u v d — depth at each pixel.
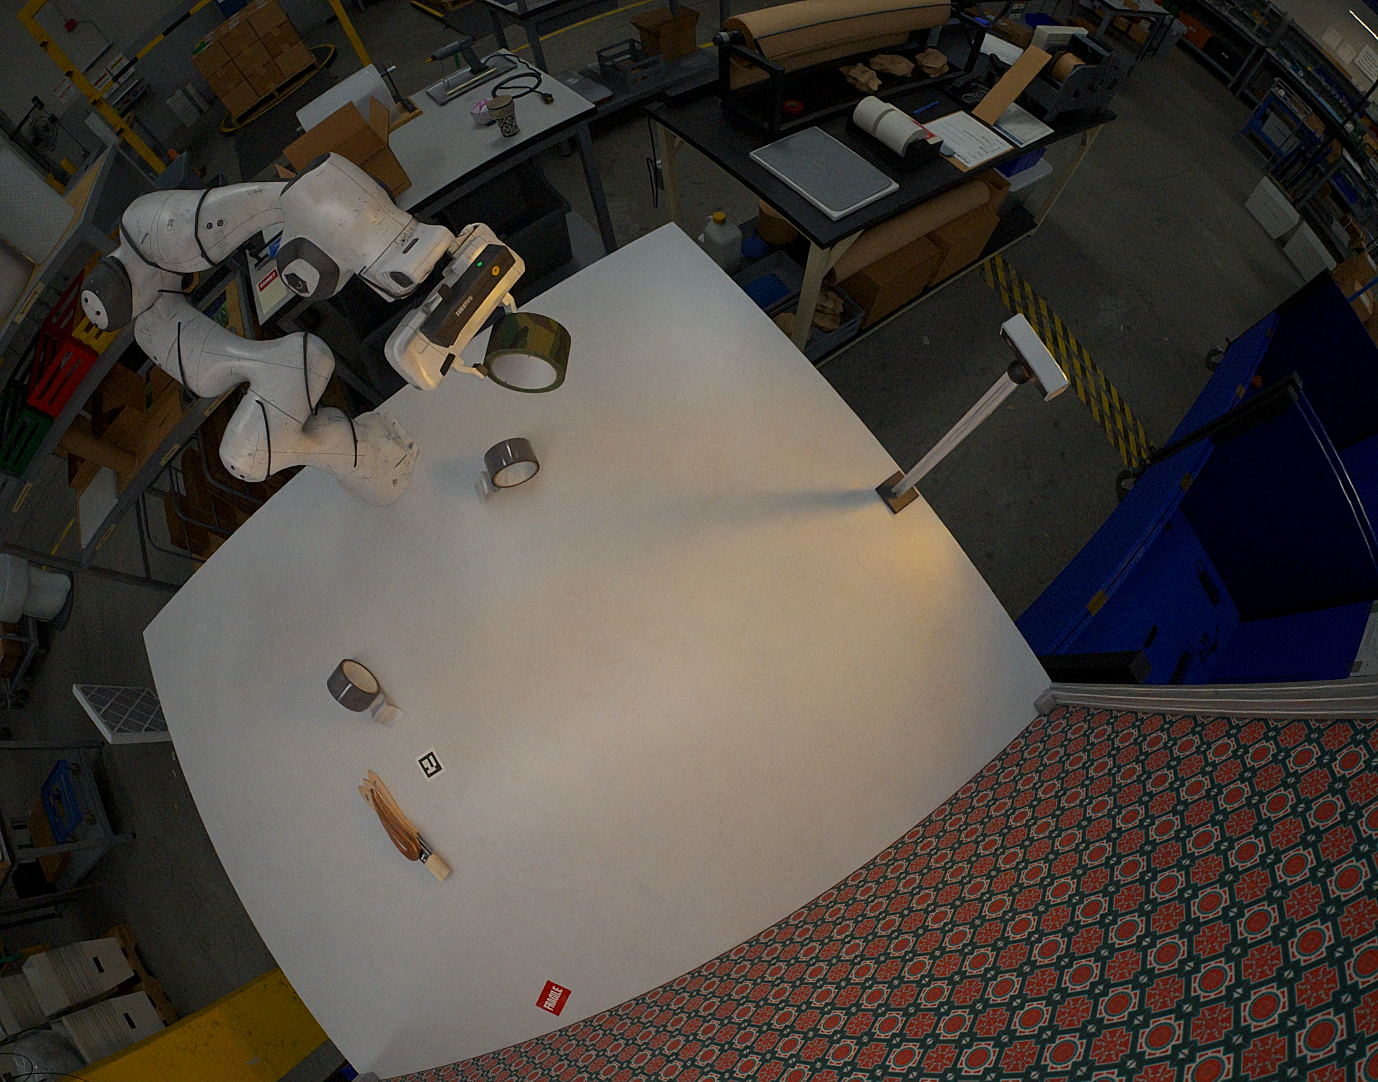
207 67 2.228
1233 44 2.508
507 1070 0.599
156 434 1.198
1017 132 1.236
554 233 1.742
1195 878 0.272
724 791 0.810
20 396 0.814
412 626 0.901
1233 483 1.235
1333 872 0.142
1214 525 1.393
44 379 0.699
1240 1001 0.135
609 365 1.006
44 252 0.519
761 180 1.181
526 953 0.745
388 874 0.786
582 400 0.990
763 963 0.644
